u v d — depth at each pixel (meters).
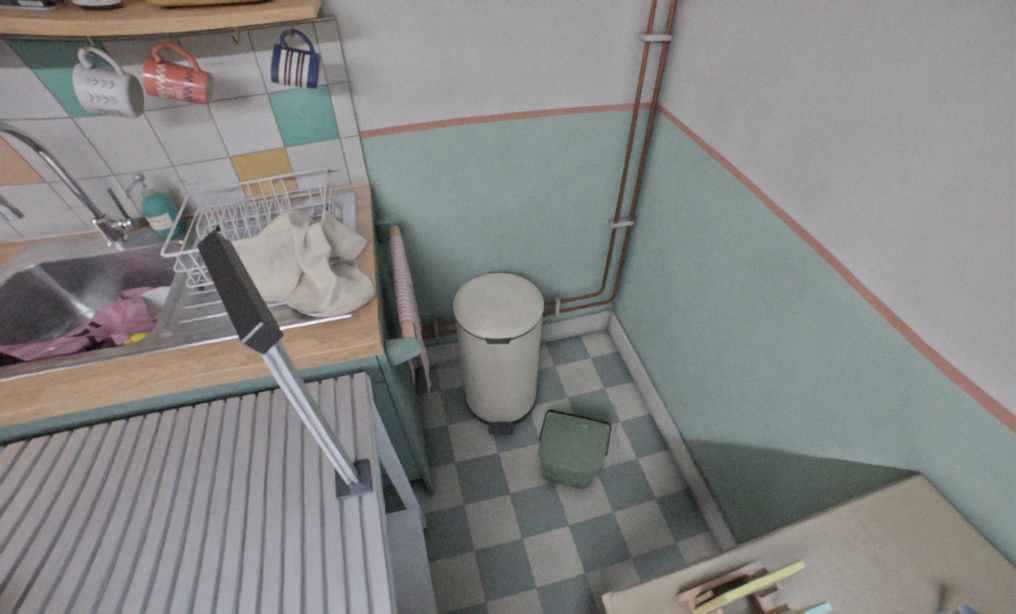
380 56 1.079
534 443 1.719
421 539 1.248
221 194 1.192
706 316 1.348
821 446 0.964
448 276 1.659
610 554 1.429
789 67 0.865
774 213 0.998
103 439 0.764
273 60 0.835
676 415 1.633
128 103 0.805
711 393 1.386
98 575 0.609
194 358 0.852
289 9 0.779
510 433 1.702
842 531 0.666
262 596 0.597
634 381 1.919
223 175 1.157
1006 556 0.651
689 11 1.124
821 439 0.961
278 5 0.800
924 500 0.700
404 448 1.291
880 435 0.811
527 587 1.355
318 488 0.716
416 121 1.227
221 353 0.863
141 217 1.163
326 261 0.939
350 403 0.834
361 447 0.772
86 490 0.693
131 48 0.905
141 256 1.112
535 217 1.578
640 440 1.729
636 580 1.370
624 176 1.516
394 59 1.094
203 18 0.748
